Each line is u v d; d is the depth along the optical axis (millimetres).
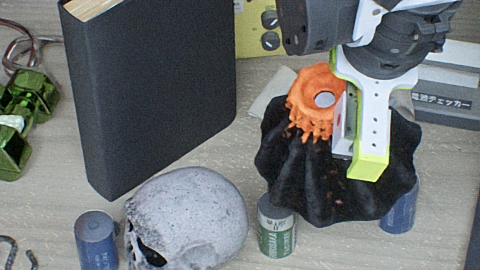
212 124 1285
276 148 1096
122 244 1218
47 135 1305
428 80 1312
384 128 951
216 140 1297
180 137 1261
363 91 962
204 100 1251
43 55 1375
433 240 1214
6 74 1355
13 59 1366
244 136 1299
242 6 1306
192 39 1180
